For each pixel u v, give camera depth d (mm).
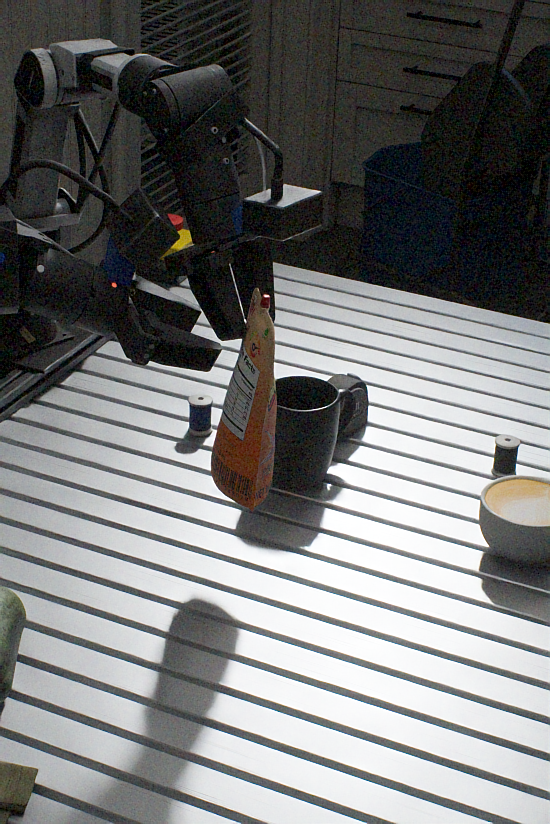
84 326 1426
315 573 1620
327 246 4436
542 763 1379
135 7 3320
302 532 1686
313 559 1642
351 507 1733
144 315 1414
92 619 1538
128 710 1422
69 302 1400
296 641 1523
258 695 1447
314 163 4396
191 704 1432
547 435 1887
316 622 1547
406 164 3983
